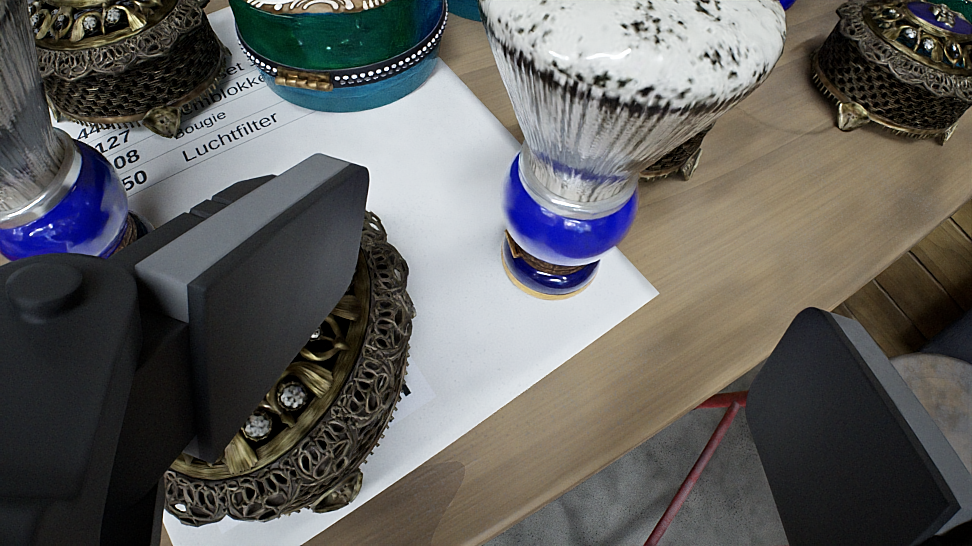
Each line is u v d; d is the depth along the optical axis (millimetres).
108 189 119
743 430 892
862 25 184
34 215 104
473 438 133
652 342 151
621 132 79
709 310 157
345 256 74
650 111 72
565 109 77
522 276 147
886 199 188
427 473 127
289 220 52
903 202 188
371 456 128
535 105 82
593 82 70
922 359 439
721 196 181
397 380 122
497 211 170
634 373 145
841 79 207
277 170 171
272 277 51
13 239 105
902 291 808
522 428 135
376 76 172
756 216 178
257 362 54
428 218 166
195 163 170
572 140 87
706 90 70
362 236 118
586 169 97
